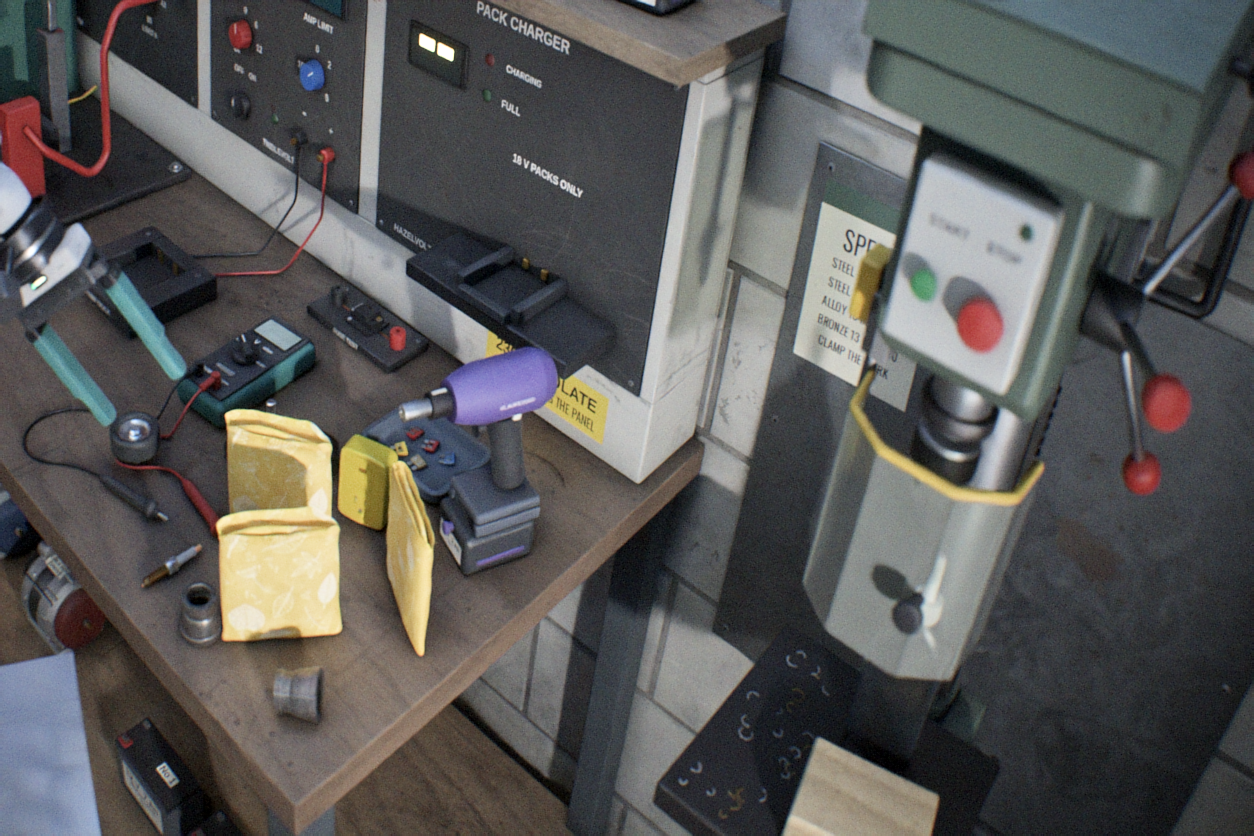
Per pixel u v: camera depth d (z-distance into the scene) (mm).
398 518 1135
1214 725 1085
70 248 929
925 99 690
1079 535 1151
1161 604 1102
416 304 1583
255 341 1467
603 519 1325
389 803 1753
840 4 1212
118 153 1896
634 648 1567
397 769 1808
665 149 1229
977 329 679
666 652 1630
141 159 1887
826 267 1295
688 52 1100
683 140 1214
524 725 1906
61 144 1867
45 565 1895
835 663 1104
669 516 1498
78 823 898
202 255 1685
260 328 1490
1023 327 676
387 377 1505
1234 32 673
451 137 1451
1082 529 1148
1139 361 697
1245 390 1000
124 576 1166
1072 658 1186
